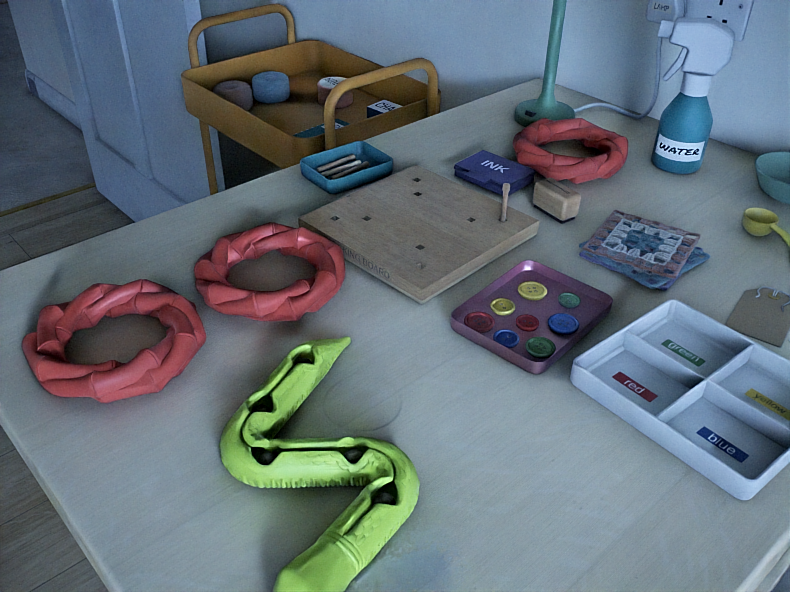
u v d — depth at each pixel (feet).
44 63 10.434
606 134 3.272
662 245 2.641
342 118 4.736
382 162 3.187
